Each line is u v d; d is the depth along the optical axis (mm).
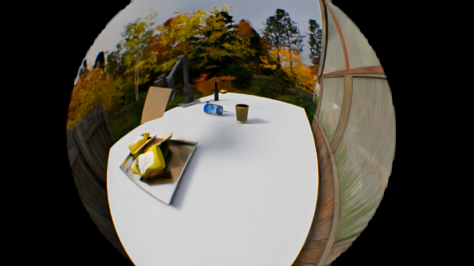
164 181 272
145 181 242
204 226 161
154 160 261
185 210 197
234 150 439
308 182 254
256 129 590
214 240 121
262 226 158
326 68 464
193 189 269
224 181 306
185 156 397
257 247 94
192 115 785
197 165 361
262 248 87
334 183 221
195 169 343
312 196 195
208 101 1116
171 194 214
